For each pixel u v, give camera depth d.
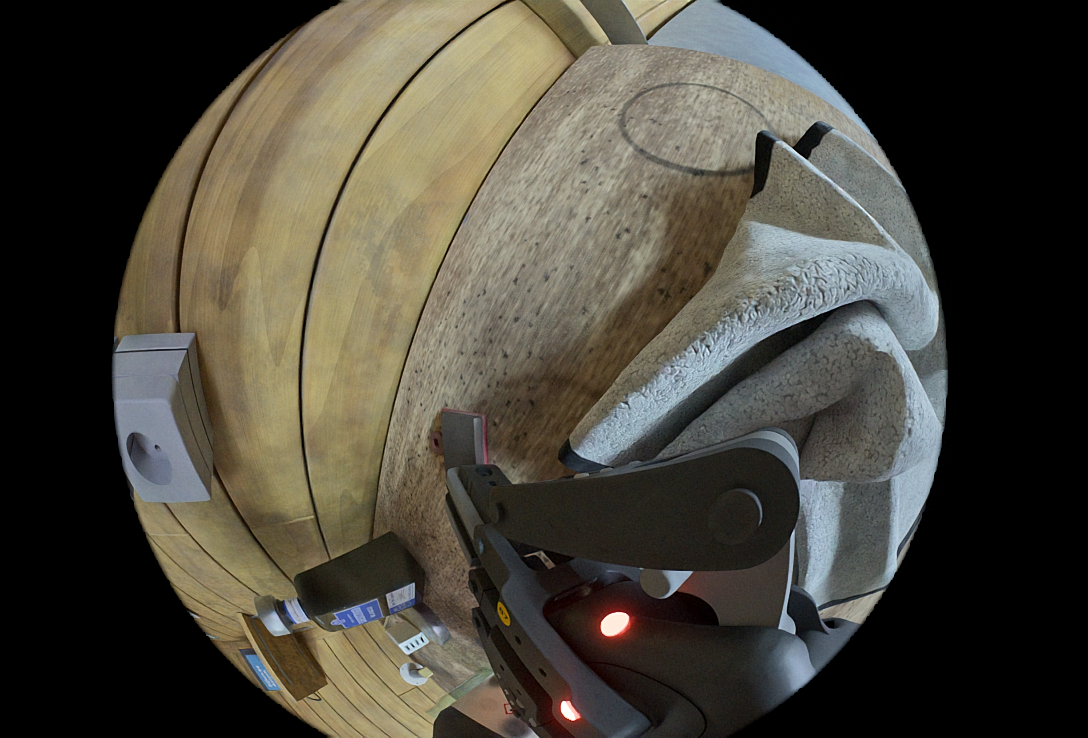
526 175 0.104
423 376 0.151
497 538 0.055
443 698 0.309
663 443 0.067
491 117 0.107
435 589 0.171
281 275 0.085
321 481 0.177
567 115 0.089
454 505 0.083
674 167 0.065
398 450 0.177
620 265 0.083
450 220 0.145
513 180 0.109
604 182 0.083
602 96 0.076
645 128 0.068
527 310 0.106
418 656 0.321
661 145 0.067
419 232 0.135
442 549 0.153
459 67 0.067
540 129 0.098
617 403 0.056
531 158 0.102
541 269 0.101
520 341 0.108
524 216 0.106
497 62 0.074
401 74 0.054
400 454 0.175
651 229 0.075
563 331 0.096
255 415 0.103
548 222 0.099
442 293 0.139
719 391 0.058
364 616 0.121
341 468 0.191
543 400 0.102
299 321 0.108
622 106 0.071
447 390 0.137
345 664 0.263
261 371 0.098
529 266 0.105
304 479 0.160
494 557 0.051
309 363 0.125
